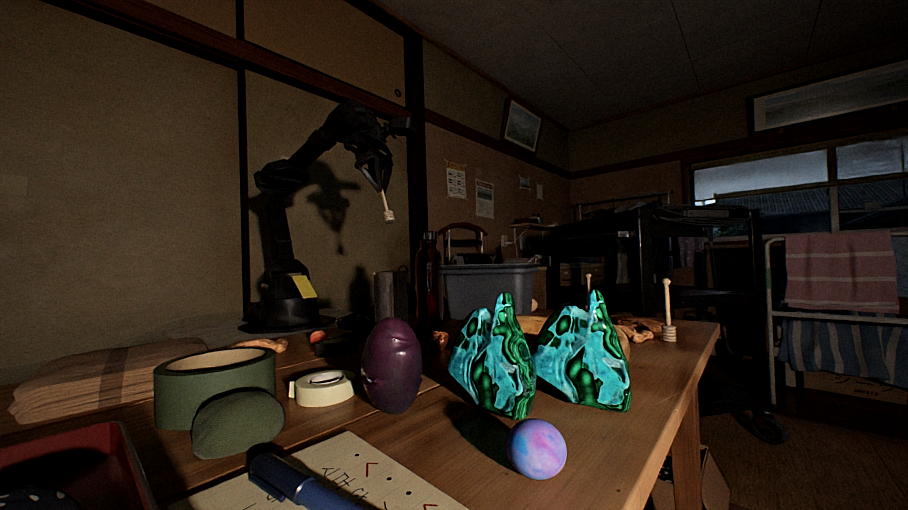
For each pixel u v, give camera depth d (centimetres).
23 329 90.8
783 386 186.3
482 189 239.9
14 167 90.5
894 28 206.0
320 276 149.7
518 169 278.4
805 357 174.3
